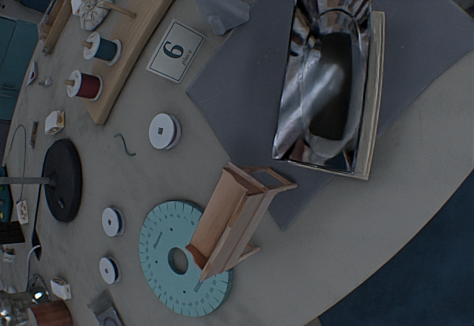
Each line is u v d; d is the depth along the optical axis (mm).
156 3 364
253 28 296
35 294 612
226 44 316
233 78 310
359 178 231
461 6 176
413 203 209
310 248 260
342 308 484
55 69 605
